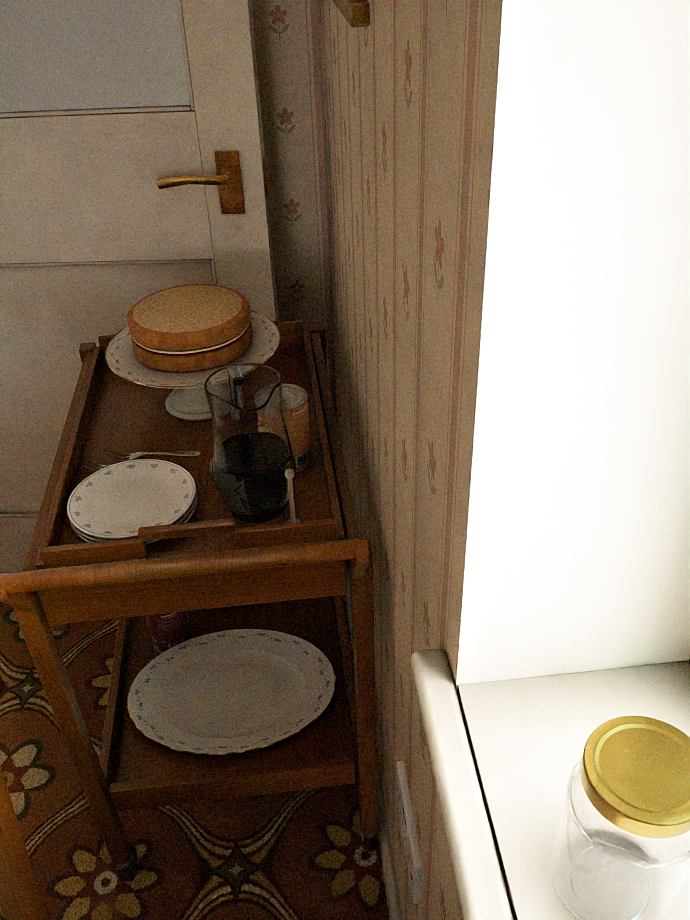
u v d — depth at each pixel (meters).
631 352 0.461
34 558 1.047
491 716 0.591
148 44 1.330
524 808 0.532
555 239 0.417
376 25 0.737
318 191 1.633
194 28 1.298
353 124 1.008
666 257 0.429
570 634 0.595
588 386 0.471
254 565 0.943
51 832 1.518
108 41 1.330
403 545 0.868
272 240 1.683
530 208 0.406
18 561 2.007
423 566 0.735
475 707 0.598
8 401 1.746
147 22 1.311
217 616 1.608
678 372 0.471
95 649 1.879
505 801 0.536
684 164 0.400
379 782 1.477
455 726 0.585
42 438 1.800
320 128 1.563
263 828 1.514
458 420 0.526
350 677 1.432
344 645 1.491
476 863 0.503
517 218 0.409
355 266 1.144
